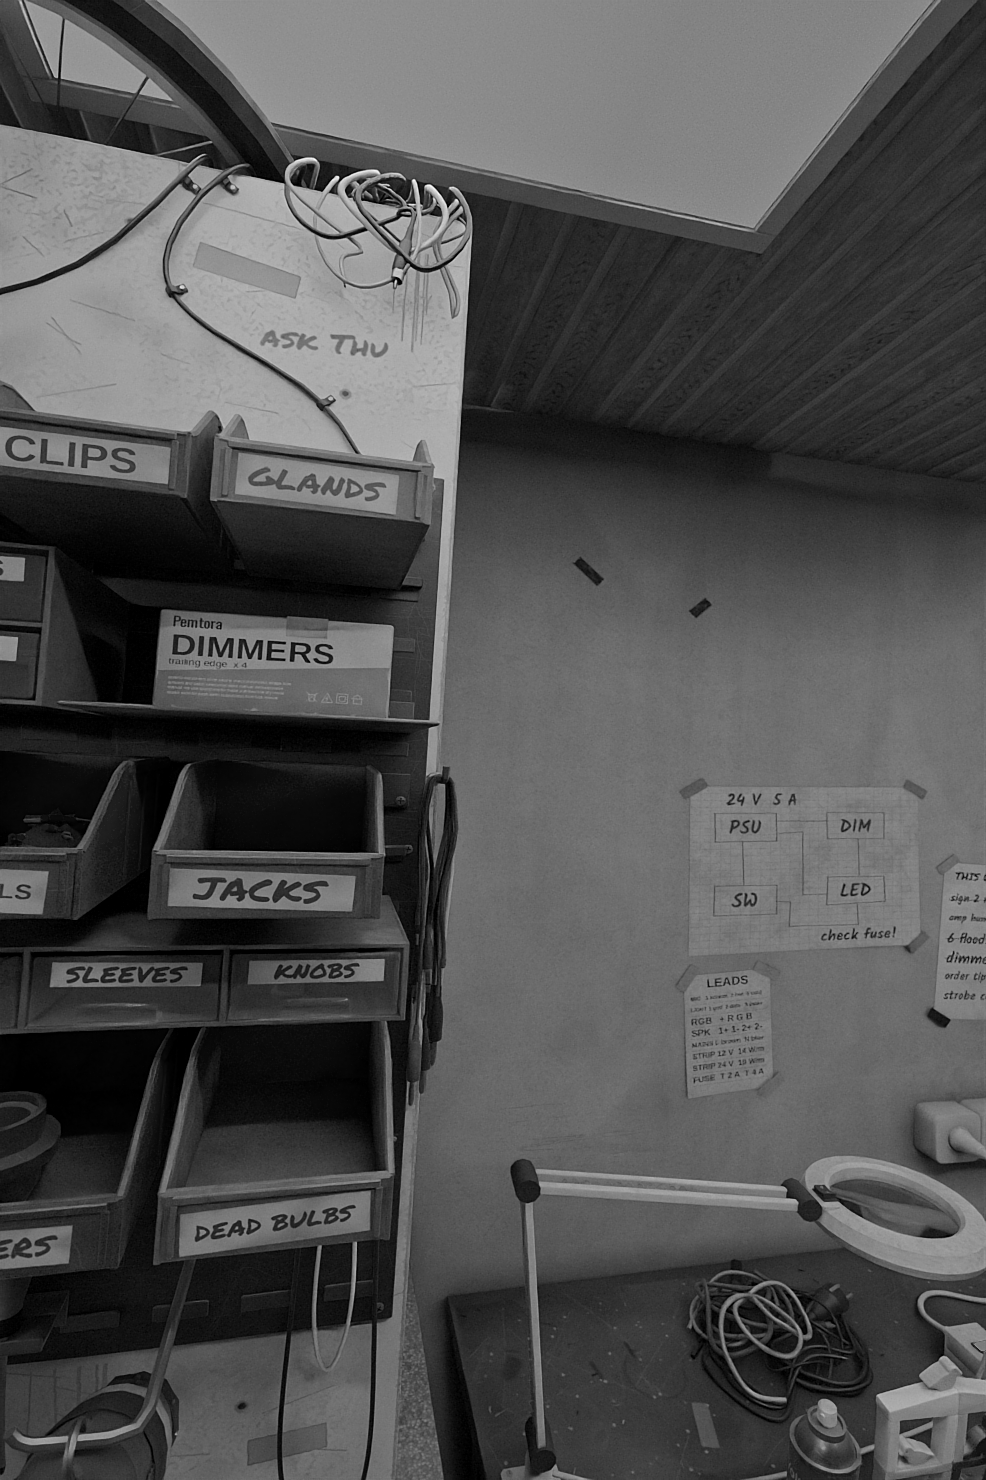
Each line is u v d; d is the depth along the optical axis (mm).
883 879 1157
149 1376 396
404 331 519
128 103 519
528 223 684
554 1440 775
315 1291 471
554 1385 844
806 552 1150
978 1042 1187
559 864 1040
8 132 467
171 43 431
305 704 390
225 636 384
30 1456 311
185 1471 459
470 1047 1001
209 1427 464
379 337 515
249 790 468
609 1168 1039
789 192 572
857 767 1156
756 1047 1096
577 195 584
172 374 483
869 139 578
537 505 1053
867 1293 1016
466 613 1024
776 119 511
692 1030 1074
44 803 442
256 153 496
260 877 321
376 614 503
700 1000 1079
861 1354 895
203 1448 462
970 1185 1173
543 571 1051
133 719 466
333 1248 481
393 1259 489
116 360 476
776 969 1110
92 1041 443
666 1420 804
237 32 466
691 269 736
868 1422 809
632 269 739
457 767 1012
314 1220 321
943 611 1205
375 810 363
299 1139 401
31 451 307
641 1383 852
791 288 758
